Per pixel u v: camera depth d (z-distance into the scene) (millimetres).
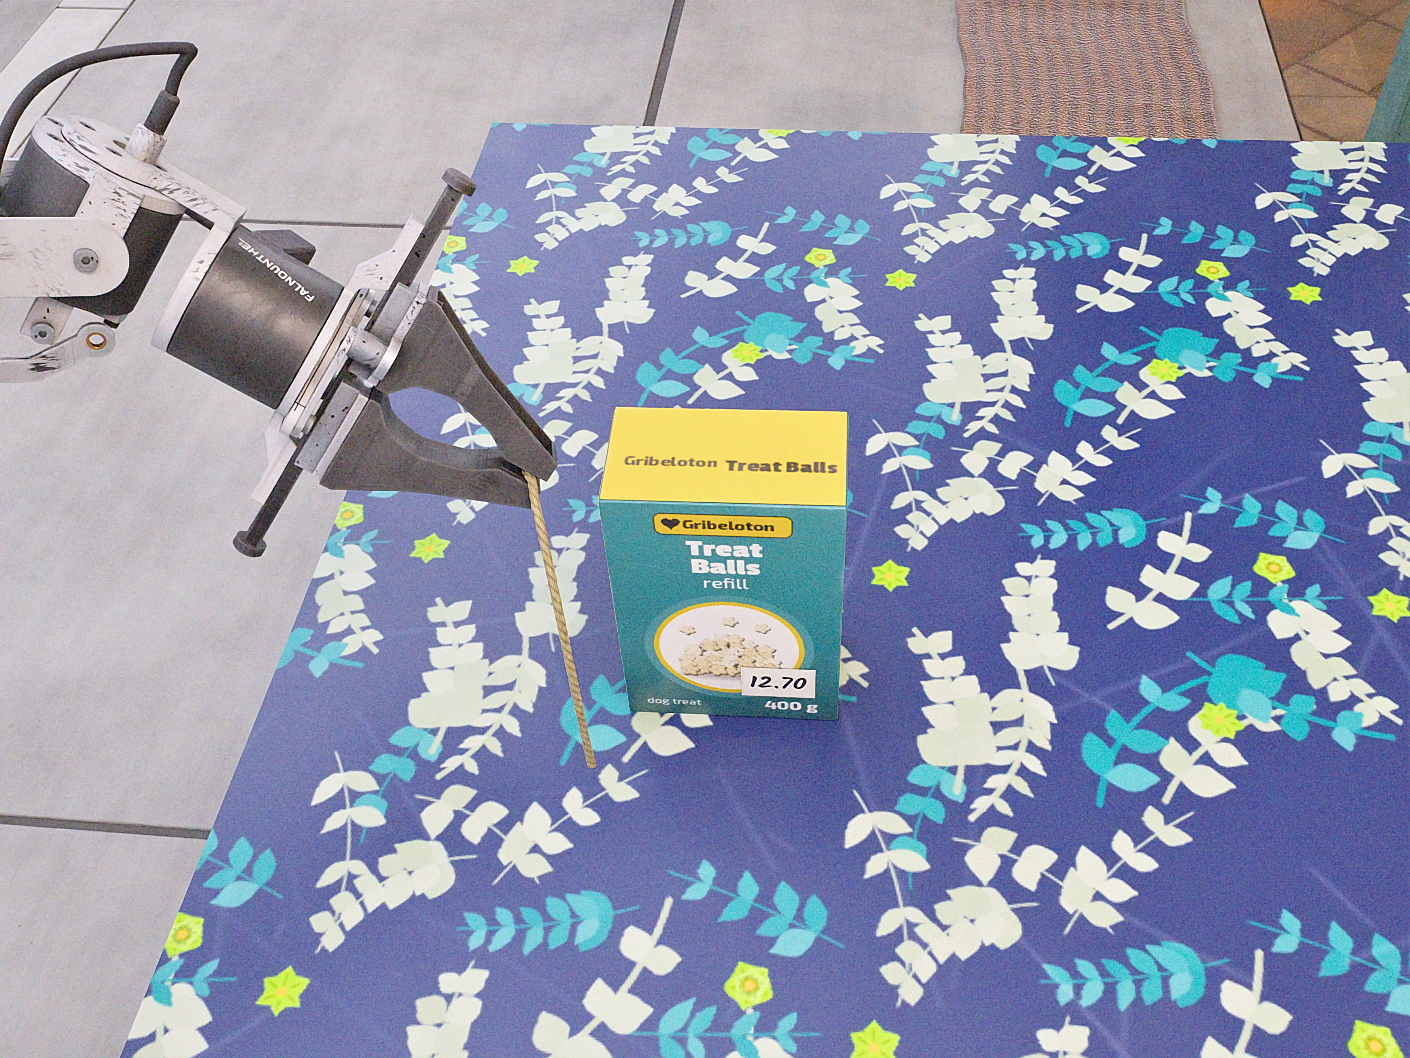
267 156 2275
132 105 2399
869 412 795
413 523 752
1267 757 632
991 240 899
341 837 625
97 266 490
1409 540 714
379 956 586
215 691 1550
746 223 923
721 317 858
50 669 1581
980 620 691
